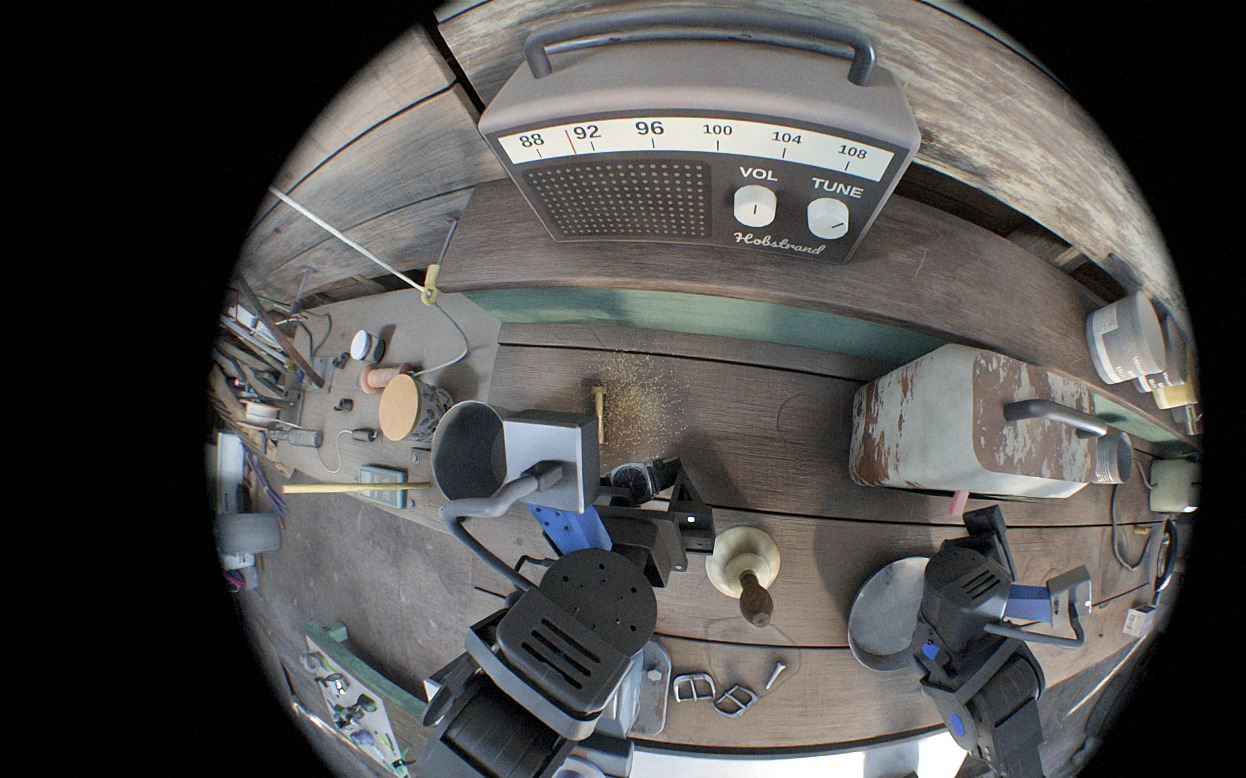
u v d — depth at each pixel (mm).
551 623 137
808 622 384
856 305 264
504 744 123
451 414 304
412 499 480
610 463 404
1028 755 120
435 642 1260
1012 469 187
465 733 118
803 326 347
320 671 930
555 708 126
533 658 118
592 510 189
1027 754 117
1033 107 100
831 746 480
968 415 194
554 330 419
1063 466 185
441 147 216
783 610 386
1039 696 146
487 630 157
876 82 121
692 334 414
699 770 456
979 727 157
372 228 318
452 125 192
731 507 415
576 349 417
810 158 155
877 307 263
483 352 545
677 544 250
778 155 157
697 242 259
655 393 409
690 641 386
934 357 229
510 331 421
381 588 1285
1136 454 379
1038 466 186
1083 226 174
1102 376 248
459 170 258
